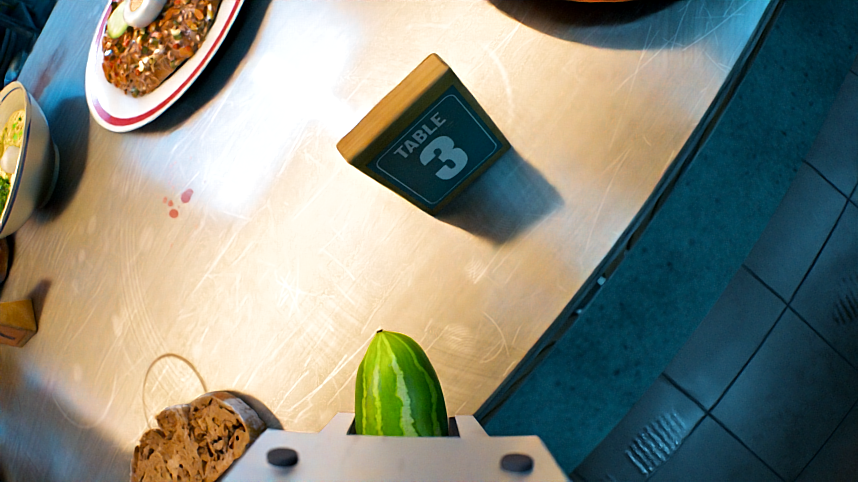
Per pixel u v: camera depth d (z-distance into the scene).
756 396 0.886
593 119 0.243
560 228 0.243
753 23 0.210
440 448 0.093
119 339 0.368
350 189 0.294
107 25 0.391
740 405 0.899
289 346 0.298
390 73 0.293
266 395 0.301
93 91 0.402
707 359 0.947
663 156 0.226
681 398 0.959
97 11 0.469
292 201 0.310
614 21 0.243
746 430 0.883
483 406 0.248
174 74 0.358
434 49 0.284
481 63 0.271
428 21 0.288
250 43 0.346
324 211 0.299
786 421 0.845
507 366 0.245
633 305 1.031
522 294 0.247
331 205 0.298
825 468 0.783
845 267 0.829
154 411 0.343
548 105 0.253
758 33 0.217
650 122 0.230
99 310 0.385
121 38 0.363
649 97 0.232
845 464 0.763
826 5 0.879
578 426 1.042
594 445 1.021
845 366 0.801
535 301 0.244
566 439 1.048
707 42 0.221
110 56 0.374
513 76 0.262
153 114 0.351
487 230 0.258
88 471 0.379
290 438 0.095
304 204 0.306
